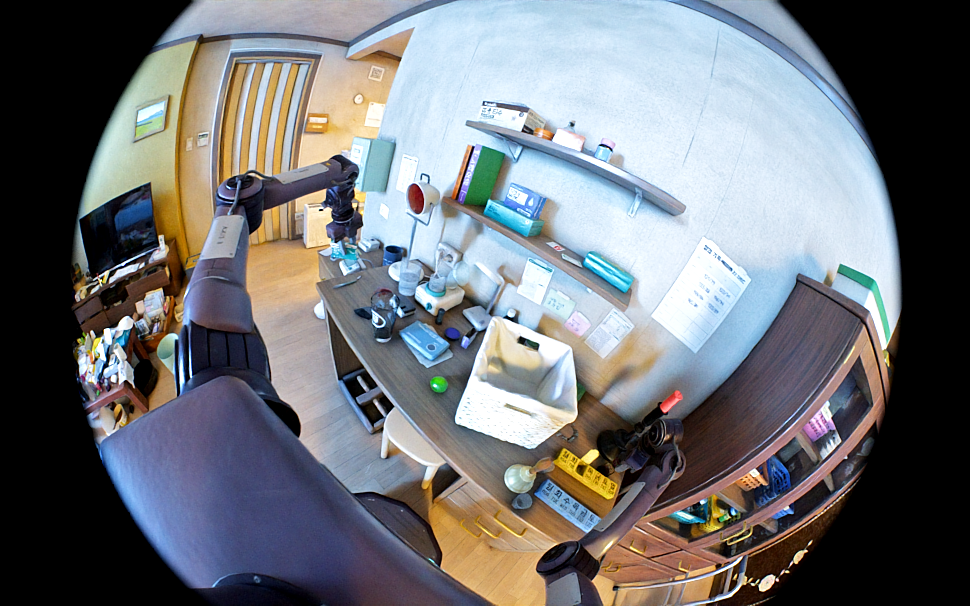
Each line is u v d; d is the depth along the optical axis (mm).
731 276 444
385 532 64
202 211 1084
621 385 747
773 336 331
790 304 288
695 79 310
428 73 863
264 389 127
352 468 875
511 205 723
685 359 584
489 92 734
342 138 1974
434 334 806
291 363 1171
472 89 769
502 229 684
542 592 527
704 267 497
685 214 498
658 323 626
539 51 557
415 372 682
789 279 300
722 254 451
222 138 919
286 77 1060
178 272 914
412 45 855
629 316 683
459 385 698
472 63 720
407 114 1023
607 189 623
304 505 53
